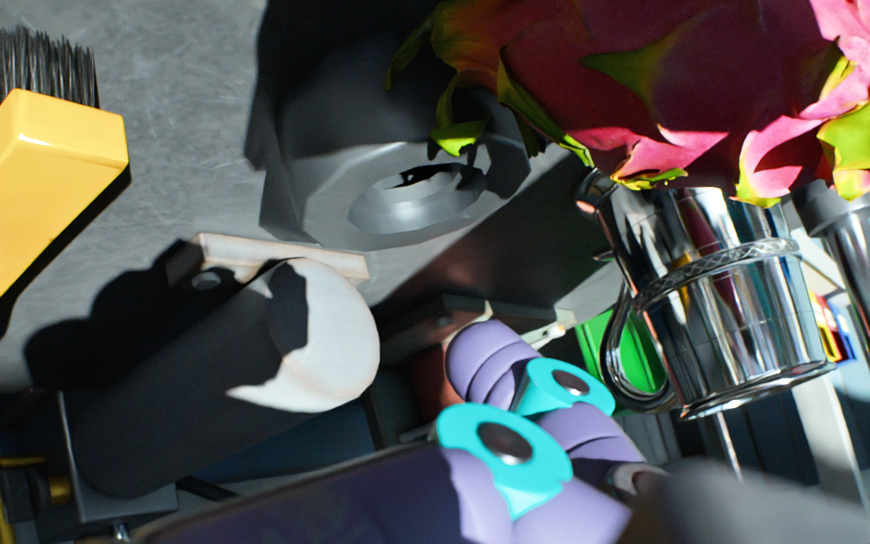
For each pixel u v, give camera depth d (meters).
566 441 0.104
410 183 0.269
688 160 0.153
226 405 0.322
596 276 0.525
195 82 0.202
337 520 0.055
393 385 0.570
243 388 0.311
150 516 0.446
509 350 0.121
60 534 0.429
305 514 0.054
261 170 0.263
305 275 0.318
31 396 0.423
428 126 0.197
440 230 0.262
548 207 0.373
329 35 0.199
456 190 0.251
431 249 0.389
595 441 0.102
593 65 0.145
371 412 0.548
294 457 0.668
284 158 0.232
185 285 0.311
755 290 0.302
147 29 0.174
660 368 0.773
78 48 0.168
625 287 0.390
